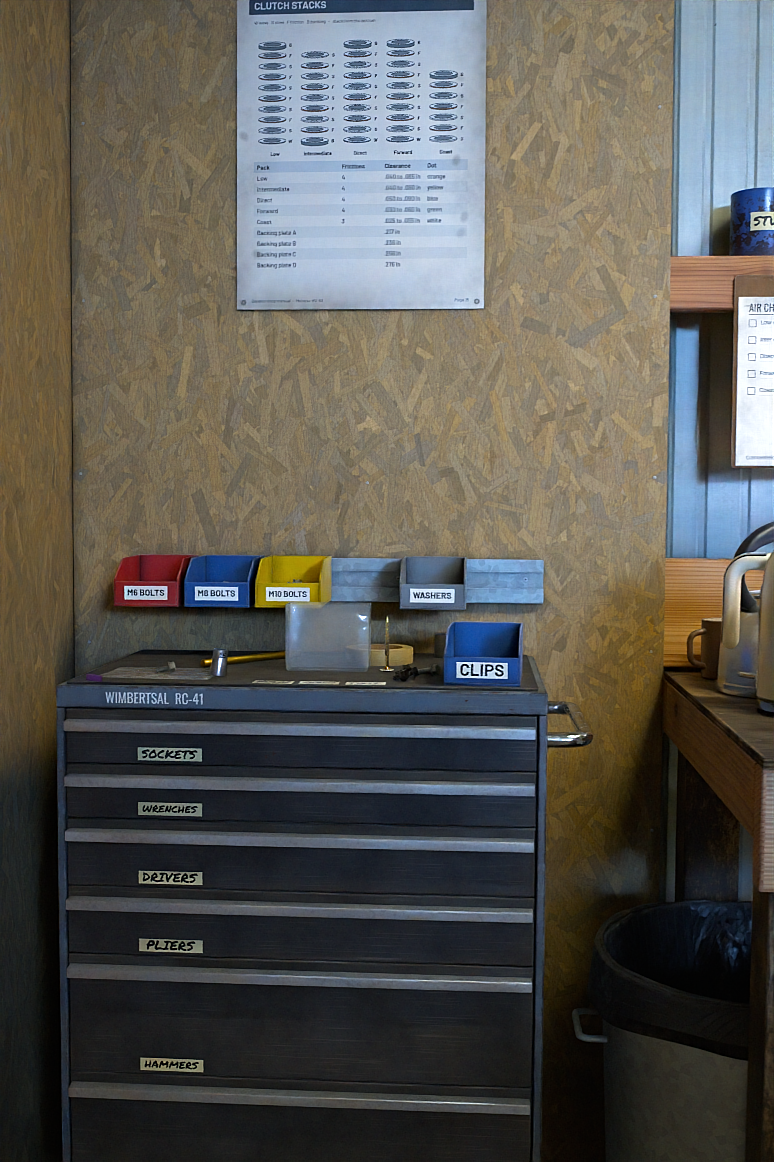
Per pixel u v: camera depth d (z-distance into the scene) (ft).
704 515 7.645
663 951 6.540
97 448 7.408
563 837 7.354
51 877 7.124
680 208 7.540
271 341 7.301
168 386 7.358
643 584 7.237
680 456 7.626
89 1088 5.984
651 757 7.292
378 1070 5.947
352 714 5.857
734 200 7.234
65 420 7.294
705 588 7.215
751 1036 5.154
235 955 5.962
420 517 7.302
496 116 7.140
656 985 5.491
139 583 6.875
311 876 5.914
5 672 6.400
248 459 7.351
